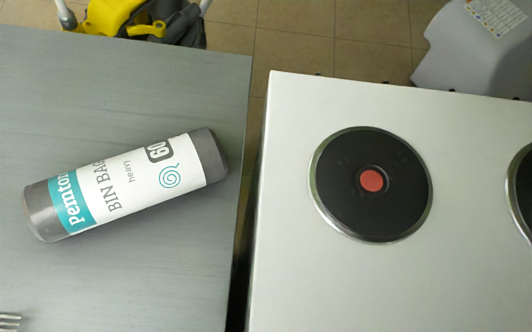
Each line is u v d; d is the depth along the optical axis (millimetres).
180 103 566
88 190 441
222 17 1768
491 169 567
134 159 459
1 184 498
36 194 433
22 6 1678
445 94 605
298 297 476
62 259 475
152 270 481
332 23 1823
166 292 474
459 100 604
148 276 478
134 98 561
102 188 444
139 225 498
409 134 573
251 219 678
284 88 579
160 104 562
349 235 505
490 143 582
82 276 470
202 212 512
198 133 484
